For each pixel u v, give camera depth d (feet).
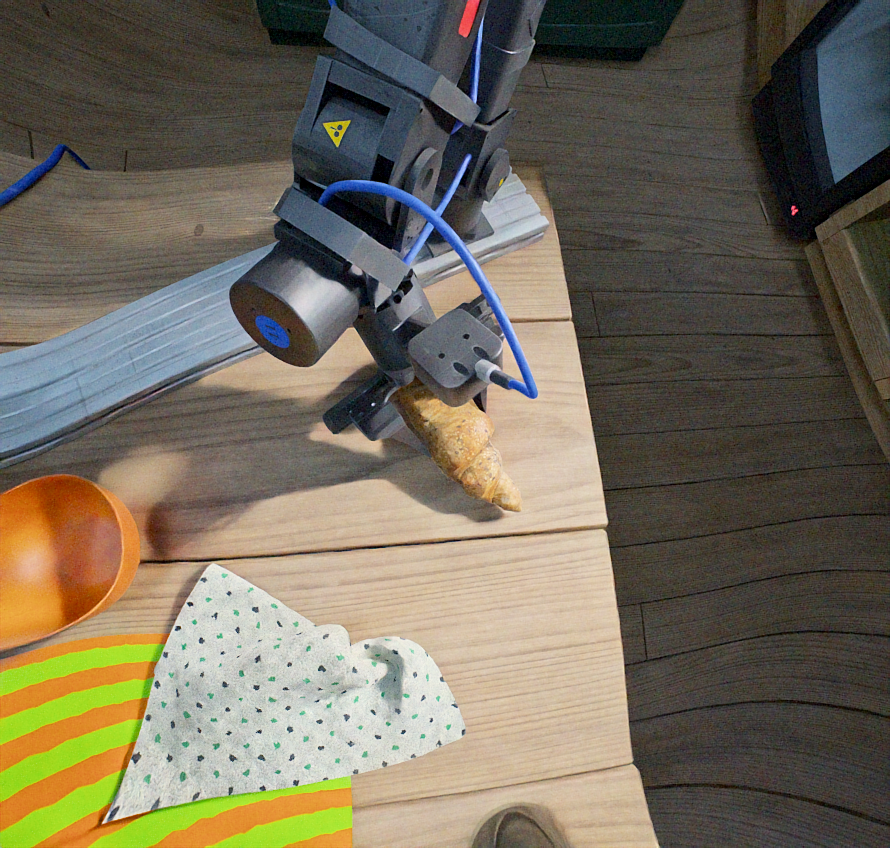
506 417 1.510
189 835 1.130
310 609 1.302
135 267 1.522
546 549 1.411
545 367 1.571
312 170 0.798
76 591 1.191
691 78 5.618
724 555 3.980
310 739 1.183
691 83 5.596
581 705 1.300
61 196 1.567
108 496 1.112
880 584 4.054
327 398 1.468
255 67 4.958
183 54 4.887
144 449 1.369
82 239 1.532
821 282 4.868
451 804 1.195
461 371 0.915
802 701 3.737
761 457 4.270
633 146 5.169
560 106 5.221
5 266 1.478
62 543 1.226
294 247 0.852
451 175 1.161
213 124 4.684
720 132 5.422
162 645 1.227
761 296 4.785
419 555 1.370
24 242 1.507
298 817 1.152
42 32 4.692
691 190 5.085
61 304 1.461
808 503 4.198
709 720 3.593
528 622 1.351
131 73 4.736
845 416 4.502
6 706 1.172
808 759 3.615
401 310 1.046
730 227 5.001
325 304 0.847
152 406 1.406
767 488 4.193
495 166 1.151
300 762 1.165
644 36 5.141
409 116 0.684
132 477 1.344
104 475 1.335
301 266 0.833
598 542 1.432
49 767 1.149
